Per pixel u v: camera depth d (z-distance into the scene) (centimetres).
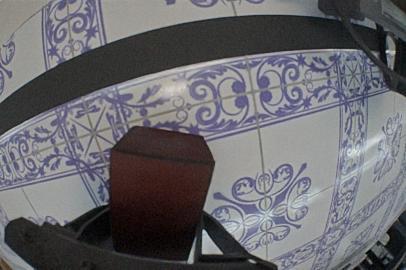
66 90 10.8
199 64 11.8
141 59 11.2
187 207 8.7
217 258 7.5
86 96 11.2
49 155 11.9
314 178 16.1
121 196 8.1
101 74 11.0
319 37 12.2
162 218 8.7
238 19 11.2
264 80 12.7
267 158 14.5
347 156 16.2
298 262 20.9
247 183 14.9
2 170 11.2
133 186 8.1
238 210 15.6
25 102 10.3
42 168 12.0
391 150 18.2
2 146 10.6
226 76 12.3
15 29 7.9
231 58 12.0
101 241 8.9
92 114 11.6
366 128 15.7
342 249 23.5
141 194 8.2
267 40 11.9
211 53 11.7
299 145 14.7
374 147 16.9
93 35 10.1
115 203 8.2
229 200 15.1
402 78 5.6
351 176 17.3
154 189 8.2
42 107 10.7
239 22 11.3
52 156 11.9
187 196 8.5
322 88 13.5
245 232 16.6
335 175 16.6
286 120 13.8
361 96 14.4
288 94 13.2
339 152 15.8
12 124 10.4
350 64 13.3
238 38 11.6
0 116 9.9
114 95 11.6
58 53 9.9
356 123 15.2
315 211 17.7
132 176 7.9
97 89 11.2
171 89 12.0
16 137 10.8
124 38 10.6
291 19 11.5
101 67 10.9
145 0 10.0
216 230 9.7
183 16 10.7
